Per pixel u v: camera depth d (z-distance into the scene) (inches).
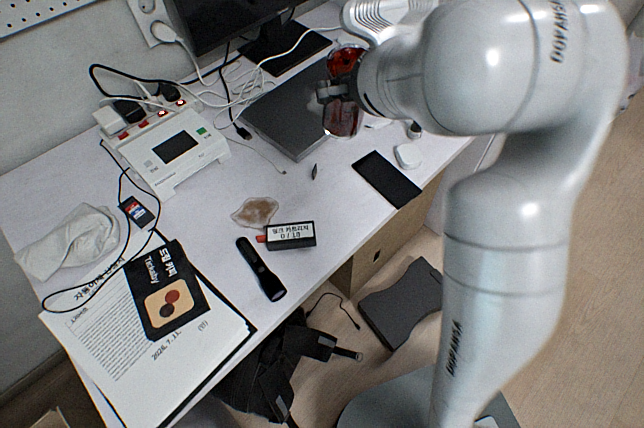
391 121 32.99
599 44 6.21
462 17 6.15
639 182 64.41
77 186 29.67
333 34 41.19
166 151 28.11
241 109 32.82
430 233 59.71
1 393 45.70
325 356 38.84
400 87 9.55
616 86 6.50
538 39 6.00
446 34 6.28
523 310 7.44
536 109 6.63
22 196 29.24
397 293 49.50
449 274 8.44
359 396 36.17
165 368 21.39
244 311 23.45
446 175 48.83
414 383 36.70
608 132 71.44
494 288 7.50
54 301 24.17
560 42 6.06
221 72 37.32
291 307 23.67
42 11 25.34
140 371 21.34
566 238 7.29
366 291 54.40
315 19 43.08
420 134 31.04
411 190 28.12
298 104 33.27
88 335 22.60
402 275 55.69
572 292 53.48
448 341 8.89
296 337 35.23
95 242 26.18
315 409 45.84
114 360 21.72
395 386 36.59
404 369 48.19
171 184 27.84
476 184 7.67
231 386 32.56
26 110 29.02
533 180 7.18
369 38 12.33
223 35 32.71
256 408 36.51
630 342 49.35
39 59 27.61
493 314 7.68
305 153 30.31
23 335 42.64
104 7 28.62
